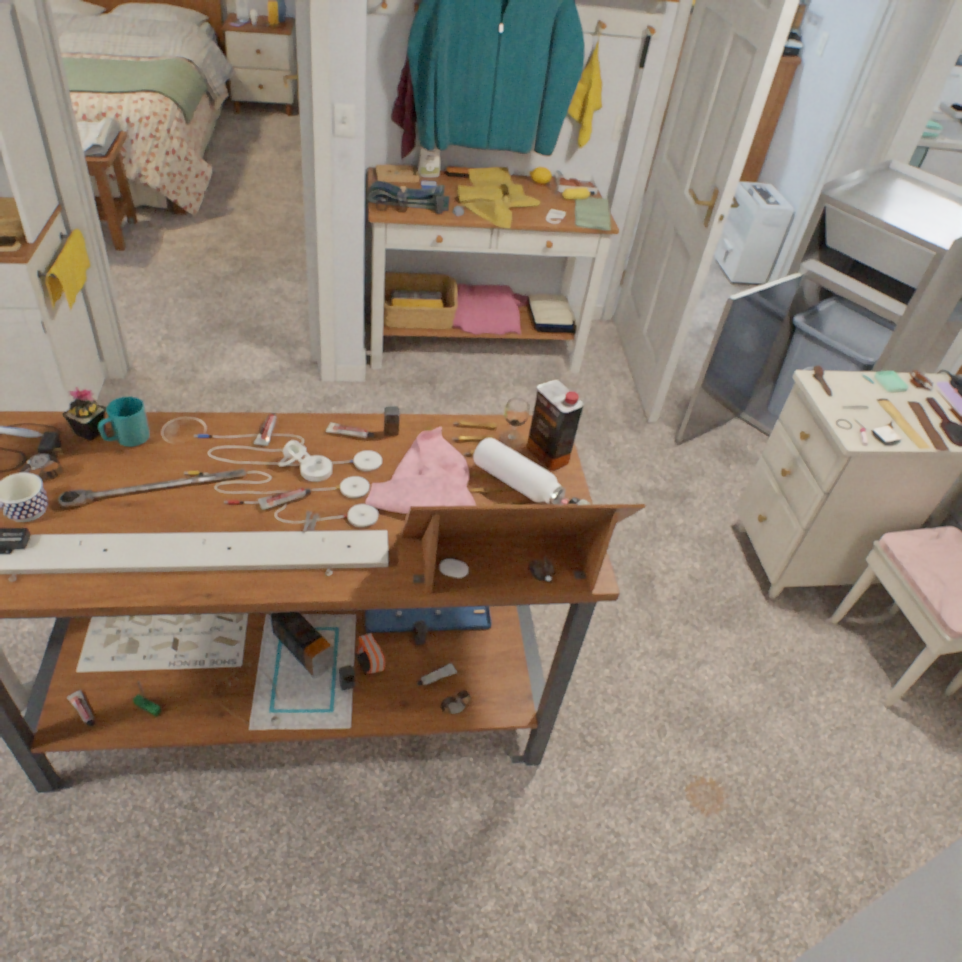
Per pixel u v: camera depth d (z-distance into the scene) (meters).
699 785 2.272
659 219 3.450
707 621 2.720
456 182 3.364
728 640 2.670
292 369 3.505
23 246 2.537
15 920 1.822
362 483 1.808
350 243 3.040
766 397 3.683
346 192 2.896
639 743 2.351
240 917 1.887
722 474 3.304
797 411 2.574
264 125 5.563
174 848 1.985
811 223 2.971
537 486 1.768
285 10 5.426
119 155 4.065
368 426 1.974
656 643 2.628
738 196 4.428
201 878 1.941
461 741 2.293
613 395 3.629
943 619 2.254
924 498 2.505
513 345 3.840
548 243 3.207
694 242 3.024
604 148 3.475
